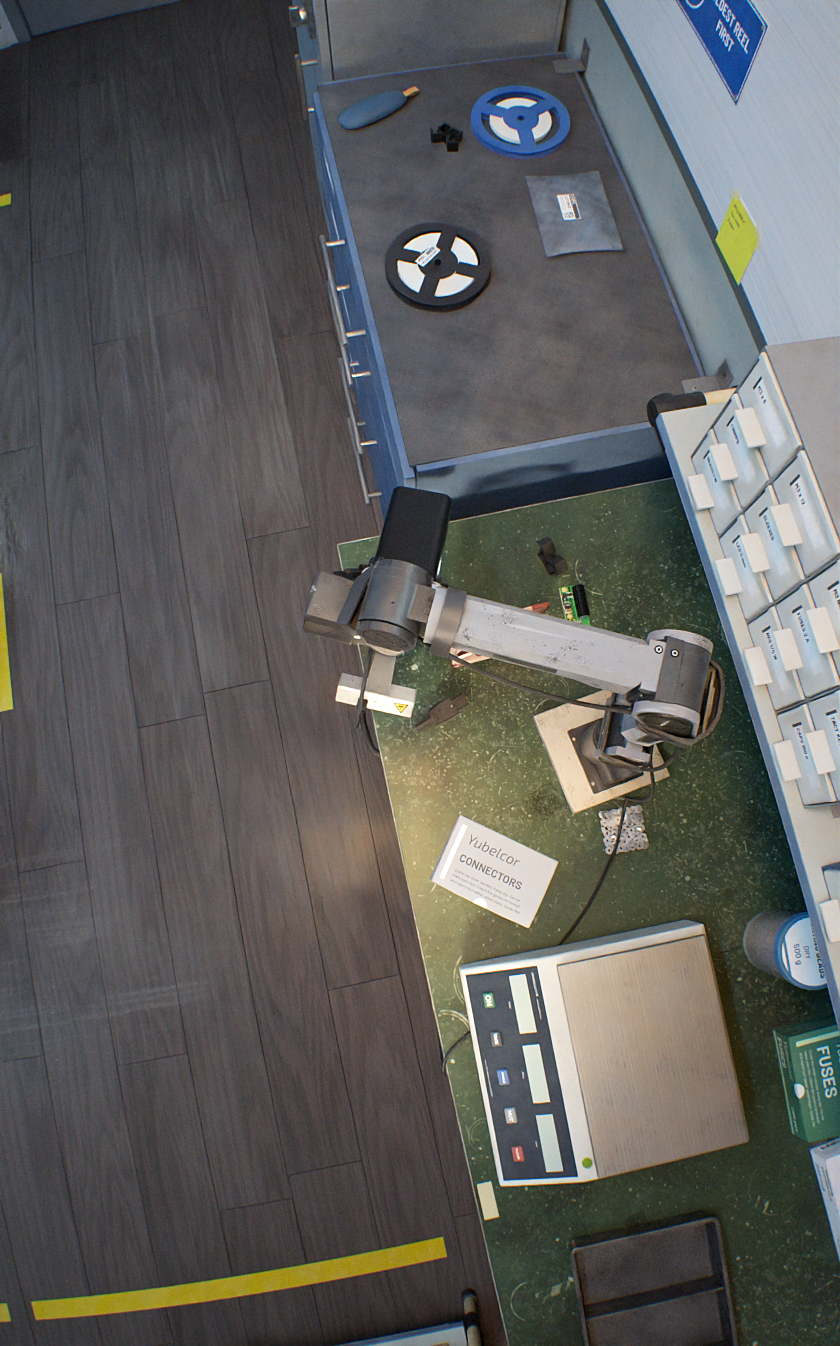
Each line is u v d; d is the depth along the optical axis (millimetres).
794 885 1082
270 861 1921
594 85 1308
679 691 688
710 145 1006
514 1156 949
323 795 1959
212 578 2092
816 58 745
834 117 751
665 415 907
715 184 1023
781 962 944
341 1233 1720
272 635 2056
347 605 737
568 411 1149
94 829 1936
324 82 1364
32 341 2269
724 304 1088
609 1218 979
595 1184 989
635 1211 980
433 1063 1814
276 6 2627
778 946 948
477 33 1320
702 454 860
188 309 2294
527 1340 940
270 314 2288
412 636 699
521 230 1228
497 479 1210
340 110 1291
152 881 1908
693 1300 947
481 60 1328
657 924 1070
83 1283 1680
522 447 1138
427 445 1135
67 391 2227
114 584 2087
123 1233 1712
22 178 2428
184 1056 1812
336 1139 1772
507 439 1138
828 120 762
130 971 1857
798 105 802
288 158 2436
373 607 688
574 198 1222
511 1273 962
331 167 1284
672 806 1107
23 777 1965
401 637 687
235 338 2268
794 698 774
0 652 2041
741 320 1055
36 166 2440
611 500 1217
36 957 1862
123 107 2501
